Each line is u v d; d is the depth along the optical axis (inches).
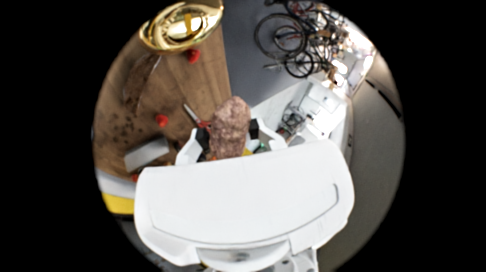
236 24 18.04
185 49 4.02
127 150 4.99
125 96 2.42
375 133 22.26
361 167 27.52
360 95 57.77
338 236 10.92
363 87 49.00
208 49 6.58
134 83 2.73
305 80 124.94
